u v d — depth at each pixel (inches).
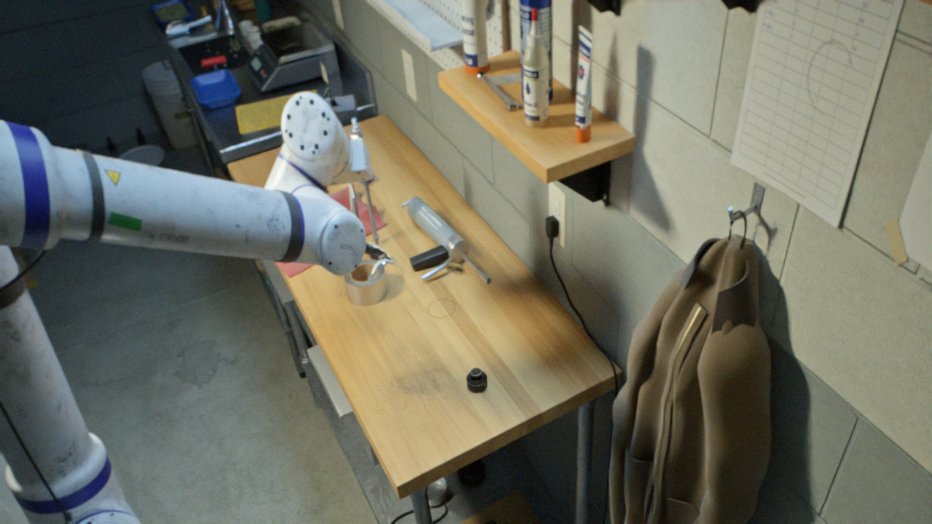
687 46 41.23
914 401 35.93
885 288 35.08
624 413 54.94
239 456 107.66
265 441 109.45
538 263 69.57
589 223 58.24
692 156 44.23
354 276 69.50
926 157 30.76
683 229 47.62
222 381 118.34
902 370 35.91
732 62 38.65
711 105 41.21
